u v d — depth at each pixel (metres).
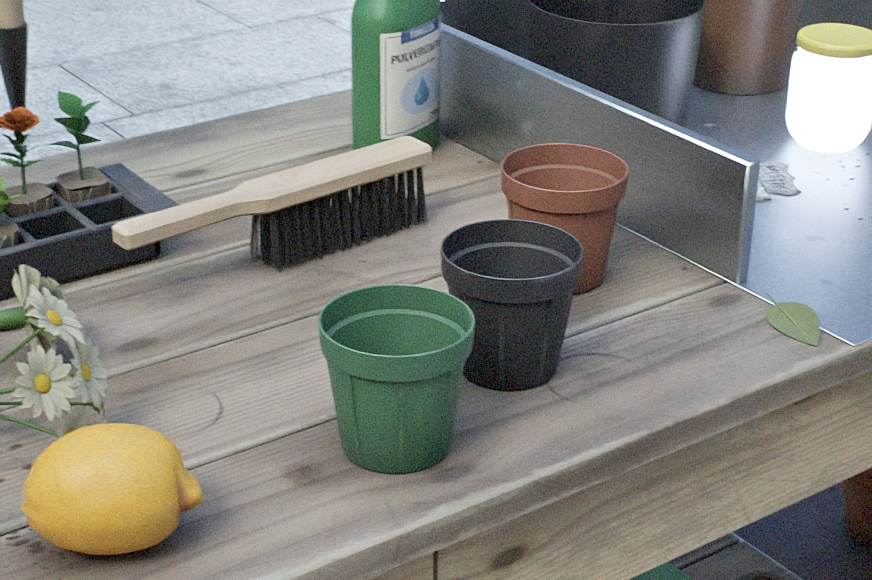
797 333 1.164
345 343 1.018
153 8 4.757
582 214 1.176
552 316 1.063
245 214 1.213
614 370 1.114
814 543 2.116
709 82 1.616
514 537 1.057
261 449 1.018
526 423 1.050
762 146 1.488
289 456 1.011
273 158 1.451
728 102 1.592
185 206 1.190
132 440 0.893
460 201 1.371
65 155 1.451
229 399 1.073
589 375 1.107
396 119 1.411
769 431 1.182
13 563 0.909
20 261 1.190
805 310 1.183
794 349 1.144
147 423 1.045
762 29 1.576
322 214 1.260
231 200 1.203
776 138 1.507
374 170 1.270
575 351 1.137
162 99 4.068
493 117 1.435
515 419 1.054
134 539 0.888
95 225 1.223
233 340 1.152
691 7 1.522
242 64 4.317
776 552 2.097
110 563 0.910
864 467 1.276
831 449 1.239
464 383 1.095
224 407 1.064
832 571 2.063
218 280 1.231
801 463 1.222
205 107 4.023
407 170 1.295
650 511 1.133
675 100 1.476
